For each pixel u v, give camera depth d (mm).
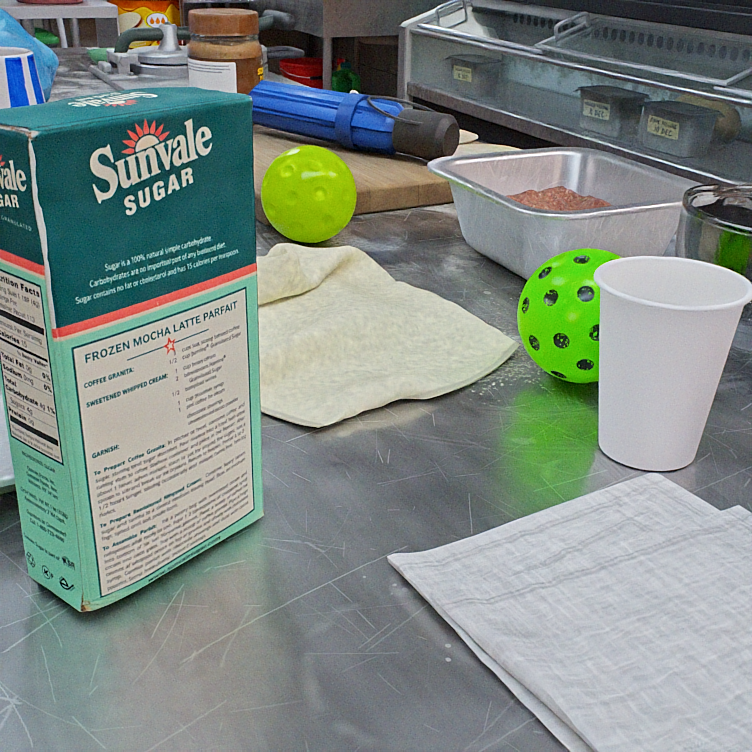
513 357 581
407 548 403
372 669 339
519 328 539
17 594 371
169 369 347
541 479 455
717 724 312
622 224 665
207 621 359
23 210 294
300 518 421
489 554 395
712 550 399
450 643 352
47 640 349
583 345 509
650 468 463
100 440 333
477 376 551
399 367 559
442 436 491
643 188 741
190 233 339
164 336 341
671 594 372
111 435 336
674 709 318
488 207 697
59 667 336
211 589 376
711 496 446
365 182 853
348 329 572
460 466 464
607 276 466
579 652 341
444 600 359
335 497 437
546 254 662
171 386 350
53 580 360
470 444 484
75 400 321
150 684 330
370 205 846
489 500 438
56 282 302
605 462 471
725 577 382
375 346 575
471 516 426
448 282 697
